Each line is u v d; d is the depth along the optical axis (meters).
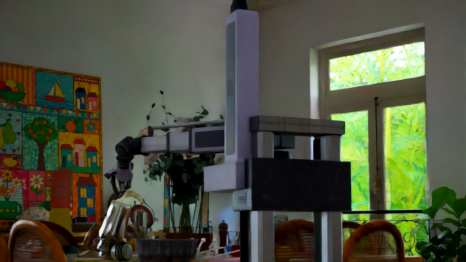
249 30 2.593
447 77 6.010
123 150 3.135
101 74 6.241
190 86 6.891
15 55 5.724
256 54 2.595
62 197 5.026
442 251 5.590
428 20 6.174
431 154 6.058
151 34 6.632
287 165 2.530
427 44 6.163
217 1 7.208
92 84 6.122
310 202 2.551
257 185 2.479
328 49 7.067
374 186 6.508
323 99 7.063
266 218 2.485
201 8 7.060
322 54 7.114
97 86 6.153
